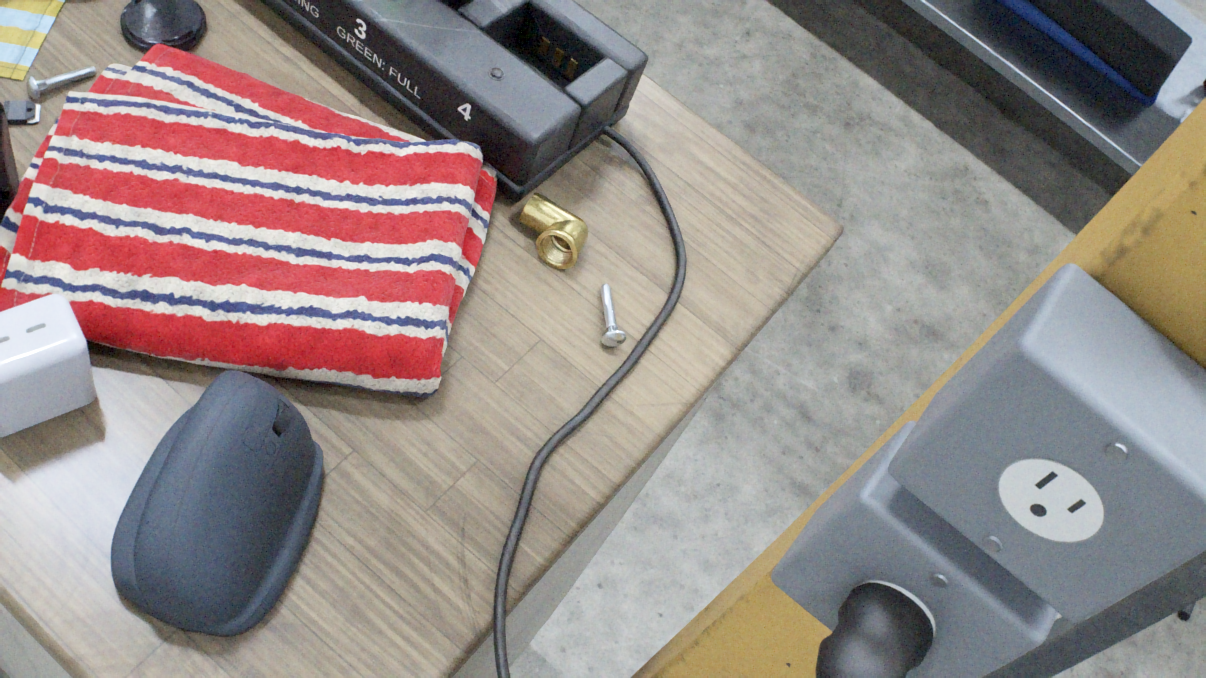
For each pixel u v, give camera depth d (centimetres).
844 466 179.2
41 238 56.0
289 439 52.0
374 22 67.1
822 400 185.2
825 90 228.7
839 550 40.7
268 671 50.9
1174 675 174.2
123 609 50.5
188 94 64.7
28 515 51.5
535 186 70.0
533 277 67.3
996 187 227.4
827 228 76.2
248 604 50.8
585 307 67.1
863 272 203.6
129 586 49.3
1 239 55.4
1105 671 171.2
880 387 190.1
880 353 194.2
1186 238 30.2
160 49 66.4
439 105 67.9
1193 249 30.3
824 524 40.8
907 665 38.9
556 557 58.4
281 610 52.6
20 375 50.0
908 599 39.6
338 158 63.9
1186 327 31.8
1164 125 216.5
